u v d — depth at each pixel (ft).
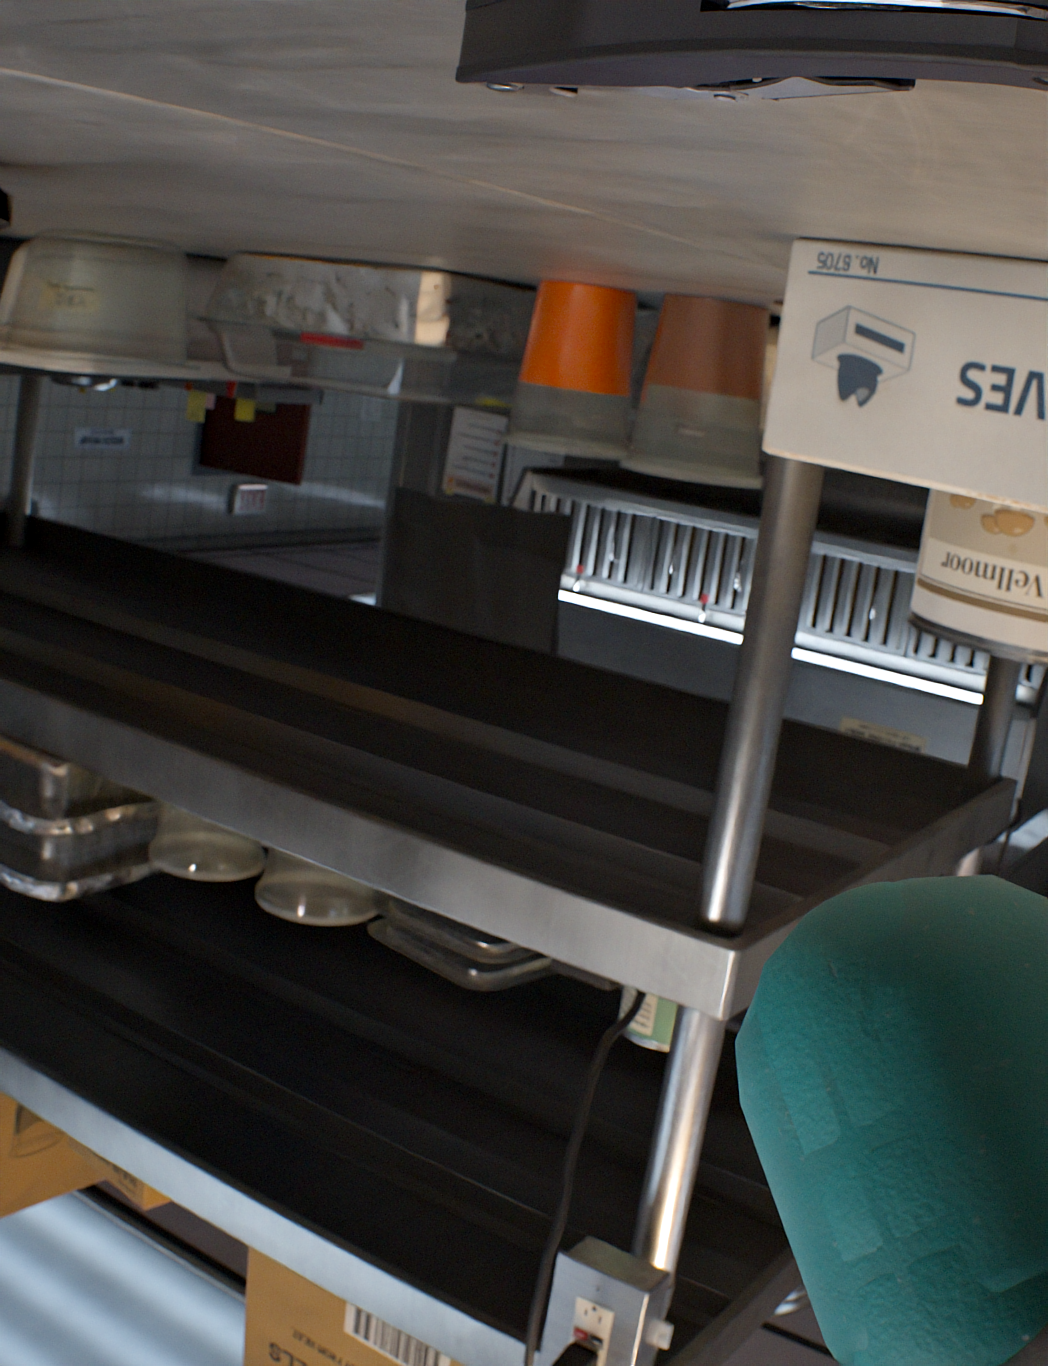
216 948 6.750
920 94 0.850
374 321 4.567
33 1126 5.939
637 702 6.589
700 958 3.681
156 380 6.784
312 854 4.328
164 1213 9.624
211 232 3.882
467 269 4.361
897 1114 0.267
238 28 0.932
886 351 1.786
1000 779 5.754
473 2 0.761
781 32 0.596
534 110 1.154
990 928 0.282
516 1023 6.659
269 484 34.045
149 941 6.882
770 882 4.464
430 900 4.112
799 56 0.593
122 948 6.765
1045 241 1.450
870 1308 0.262
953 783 5.859
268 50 1.007
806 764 6.191
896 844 5.009
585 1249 3.852
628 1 0.653
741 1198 5.395
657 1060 6.484
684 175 1.436
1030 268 1.634
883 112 0.930
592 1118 5.737
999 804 5.514
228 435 31.569
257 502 33.638
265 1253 4.642
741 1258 5.020
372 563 34.238
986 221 1.386
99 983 6.182
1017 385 1.657
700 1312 4.666
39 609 7.040
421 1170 5.248
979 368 1.692
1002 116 0.867
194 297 5.880
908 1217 0.259
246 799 4.447
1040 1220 0.250
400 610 7.288
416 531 7.224
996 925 0.283
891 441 1.788
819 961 0.288
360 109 1.264
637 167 1.428
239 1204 4.678
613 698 6.651
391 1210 5.032
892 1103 0.268
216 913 7.350
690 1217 5.251
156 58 1.081
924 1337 0.251
